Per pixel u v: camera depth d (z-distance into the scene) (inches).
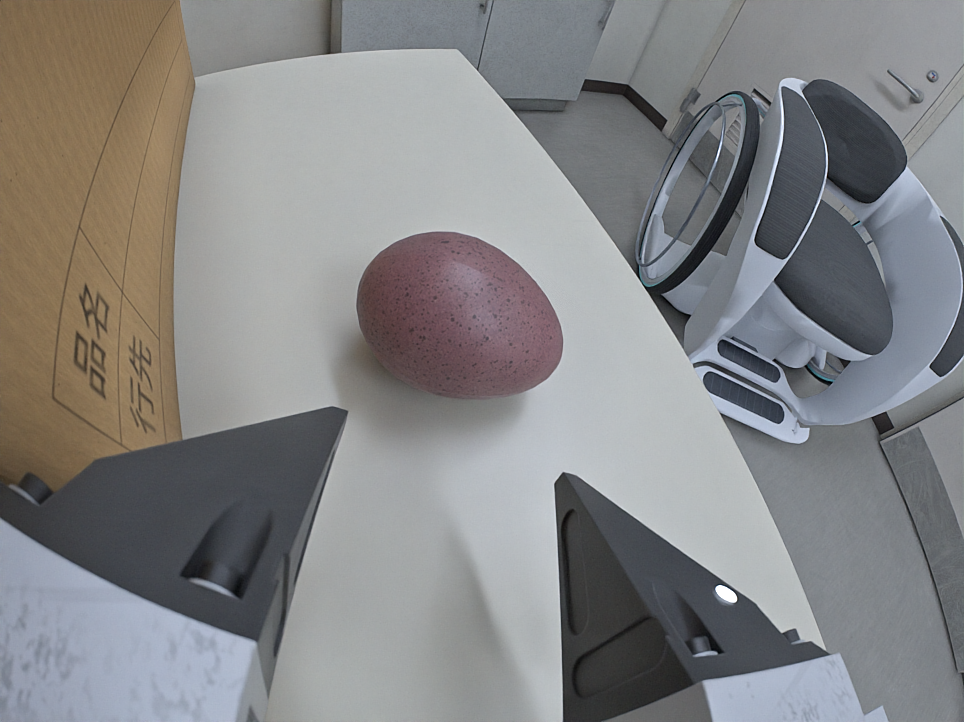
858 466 48.54
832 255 32.63
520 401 7.03
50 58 2.24
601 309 8.40
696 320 41.00
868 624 36.49
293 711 4.10
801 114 25.87
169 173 6.97
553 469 6.57
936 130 32.72
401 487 5.96
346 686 4.45
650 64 76.51
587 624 2.87
